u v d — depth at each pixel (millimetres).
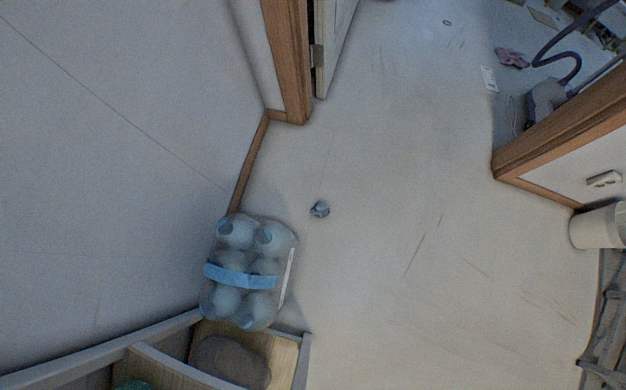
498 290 733
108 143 262
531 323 694
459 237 784
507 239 778
